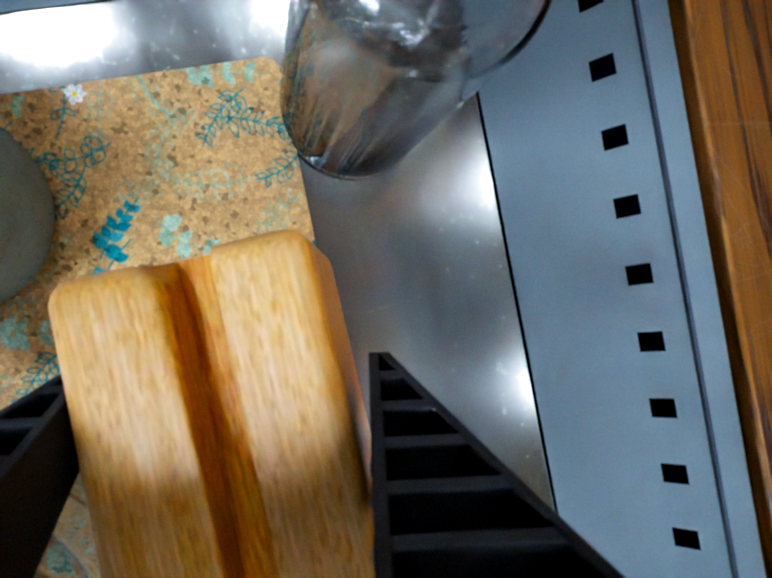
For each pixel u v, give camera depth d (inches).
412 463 3.65
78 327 3.99
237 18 10.61
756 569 9.44
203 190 10.43
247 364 3.95
